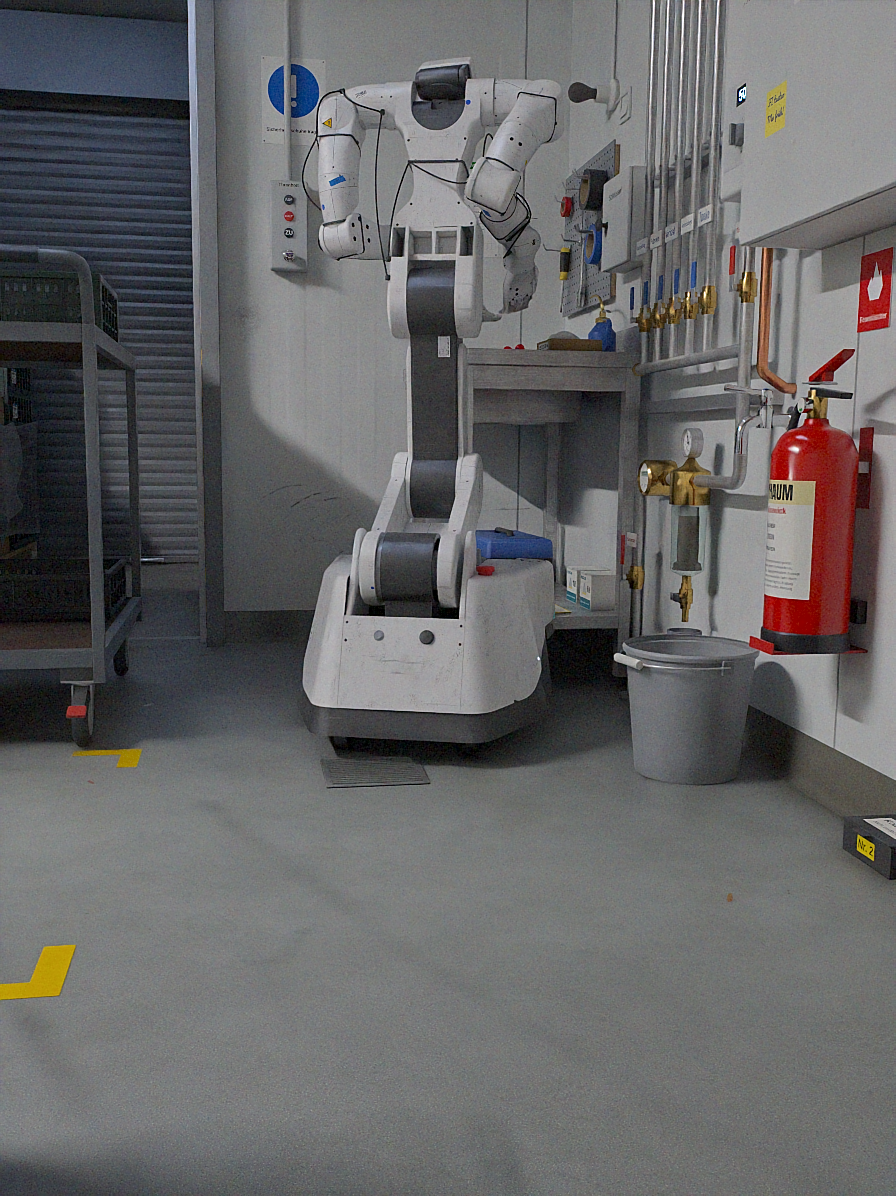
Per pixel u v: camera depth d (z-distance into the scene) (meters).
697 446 2.534
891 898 1.662
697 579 2.723
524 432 3.845
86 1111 1.109
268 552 3.750
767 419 2.212
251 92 3.544
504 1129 1.088
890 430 1.900
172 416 6.177
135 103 5.898
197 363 3.624
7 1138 1.065
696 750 2.194
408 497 2.641
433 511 2.658
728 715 2.192
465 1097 1.141
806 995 1.363
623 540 2.914
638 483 2.788
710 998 1.352
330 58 3.571
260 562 3.749
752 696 2.434
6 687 3.029
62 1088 1.149
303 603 3.793
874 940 1.518
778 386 2.215
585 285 3.508
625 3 3.175
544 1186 1.004
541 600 2.627
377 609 2.879
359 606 2.428
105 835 1.892
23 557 5.771
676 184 2.612
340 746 2.419
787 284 2.253
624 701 2.943
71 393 6.075
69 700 2.884
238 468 3.695
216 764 2.320
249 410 3.676
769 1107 1.129
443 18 3.614
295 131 3.579
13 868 1.741
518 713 2.405
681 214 2.620
